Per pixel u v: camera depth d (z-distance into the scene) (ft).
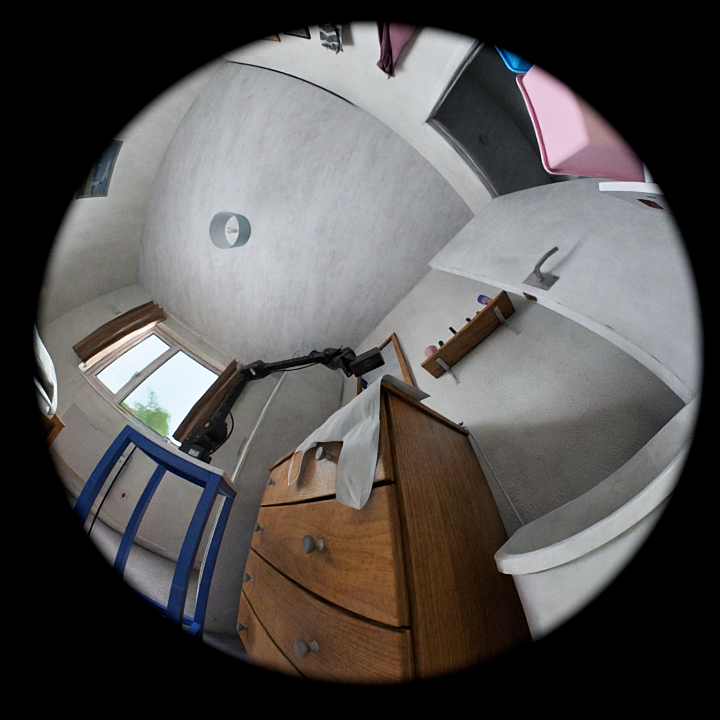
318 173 3.448
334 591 0.366
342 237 4.622
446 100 1.868
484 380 1.923
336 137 2.814
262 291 5.409
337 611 0.279
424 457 0.877
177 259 4.174
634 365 0.538
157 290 4.650
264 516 1.375
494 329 2.130
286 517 1.031
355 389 4.838
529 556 0.194
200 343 5.786
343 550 0.515
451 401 2.173
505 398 1.578
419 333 3.784
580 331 1.110
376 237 4.660
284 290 5.465
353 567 0.423
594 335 0.961
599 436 0.643
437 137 2.200
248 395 6.184
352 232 4.550
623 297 0.485
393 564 0.356
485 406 1.733
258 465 2.368
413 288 5.587
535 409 1.246
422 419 1.195
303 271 5.150
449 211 4.139
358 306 5.953
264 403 6.498
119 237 2.130
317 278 5.318
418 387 2.868
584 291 0.790
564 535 0.362
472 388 2.011
